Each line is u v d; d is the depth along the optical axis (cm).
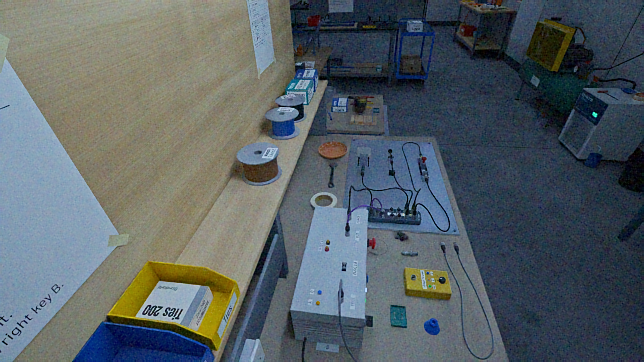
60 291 38.8
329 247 86.7
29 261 35.0
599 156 289.1
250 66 97.2
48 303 37.4
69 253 39.7
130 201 50.0
